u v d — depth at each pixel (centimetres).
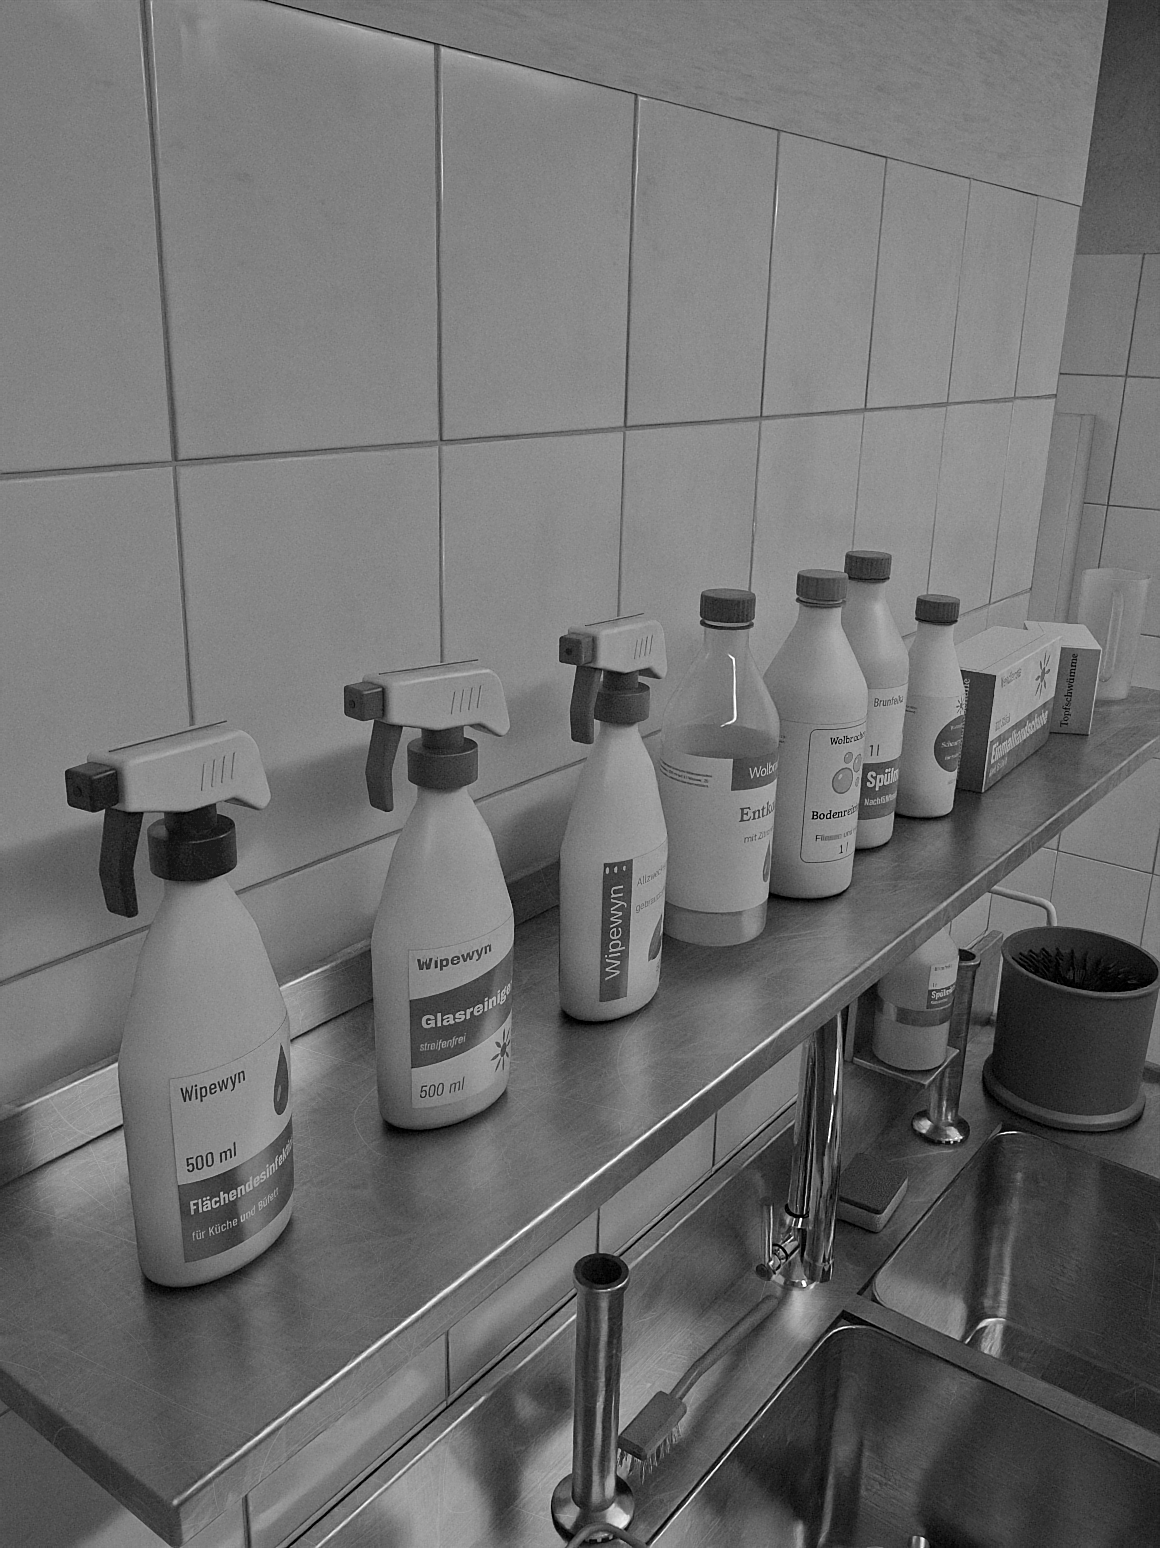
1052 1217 172.2
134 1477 52.2
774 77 107.8
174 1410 55.1
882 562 110.6
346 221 76.4
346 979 86.2
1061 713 151.3
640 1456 117.3
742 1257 144.5
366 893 89.3
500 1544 112.1
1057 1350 174.3
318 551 79.8
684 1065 81.8
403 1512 102.9
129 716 71.6
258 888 81.6
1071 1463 126.9
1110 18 254.6
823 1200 110.9
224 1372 57.2
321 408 77.7
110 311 65.9
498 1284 65.7
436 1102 73.6
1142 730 154.0
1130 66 254.4
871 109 121.2
